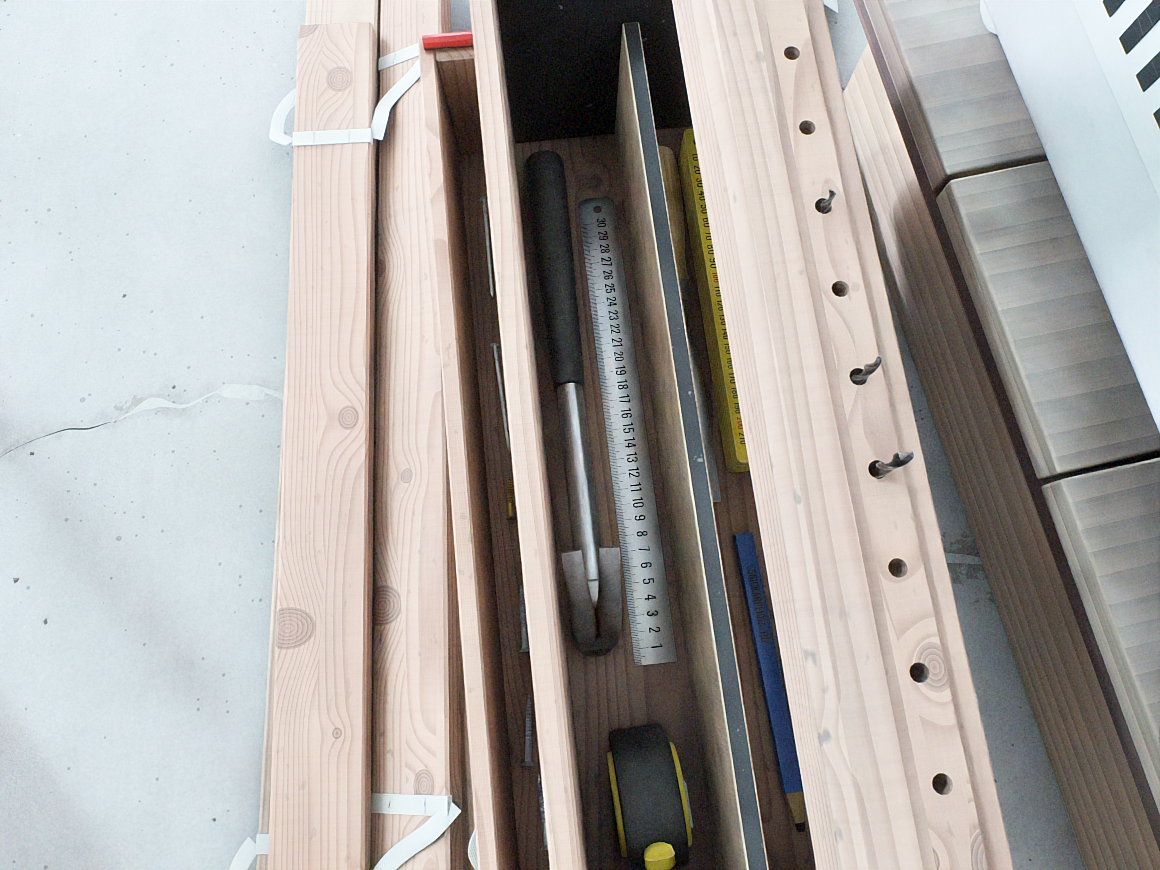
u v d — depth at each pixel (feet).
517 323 1.179
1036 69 1.289
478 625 1.314
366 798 1.730
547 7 1.502
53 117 2.266
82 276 2.147
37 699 1.885
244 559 1.963
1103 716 1.608
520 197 1.872
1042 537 1.685
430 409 1.923
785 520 0.711
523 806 1.552
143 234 2.177
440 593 1.808
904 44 1.549
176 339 2.103
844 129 1.289
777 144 0.787
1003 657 1.904
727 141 0.796
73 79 2.296
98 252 2.164
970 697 1.077
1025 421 1.406
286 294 2.135
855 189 1.263
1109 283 1.231
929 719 1.058
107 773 1.846
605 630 1.324
